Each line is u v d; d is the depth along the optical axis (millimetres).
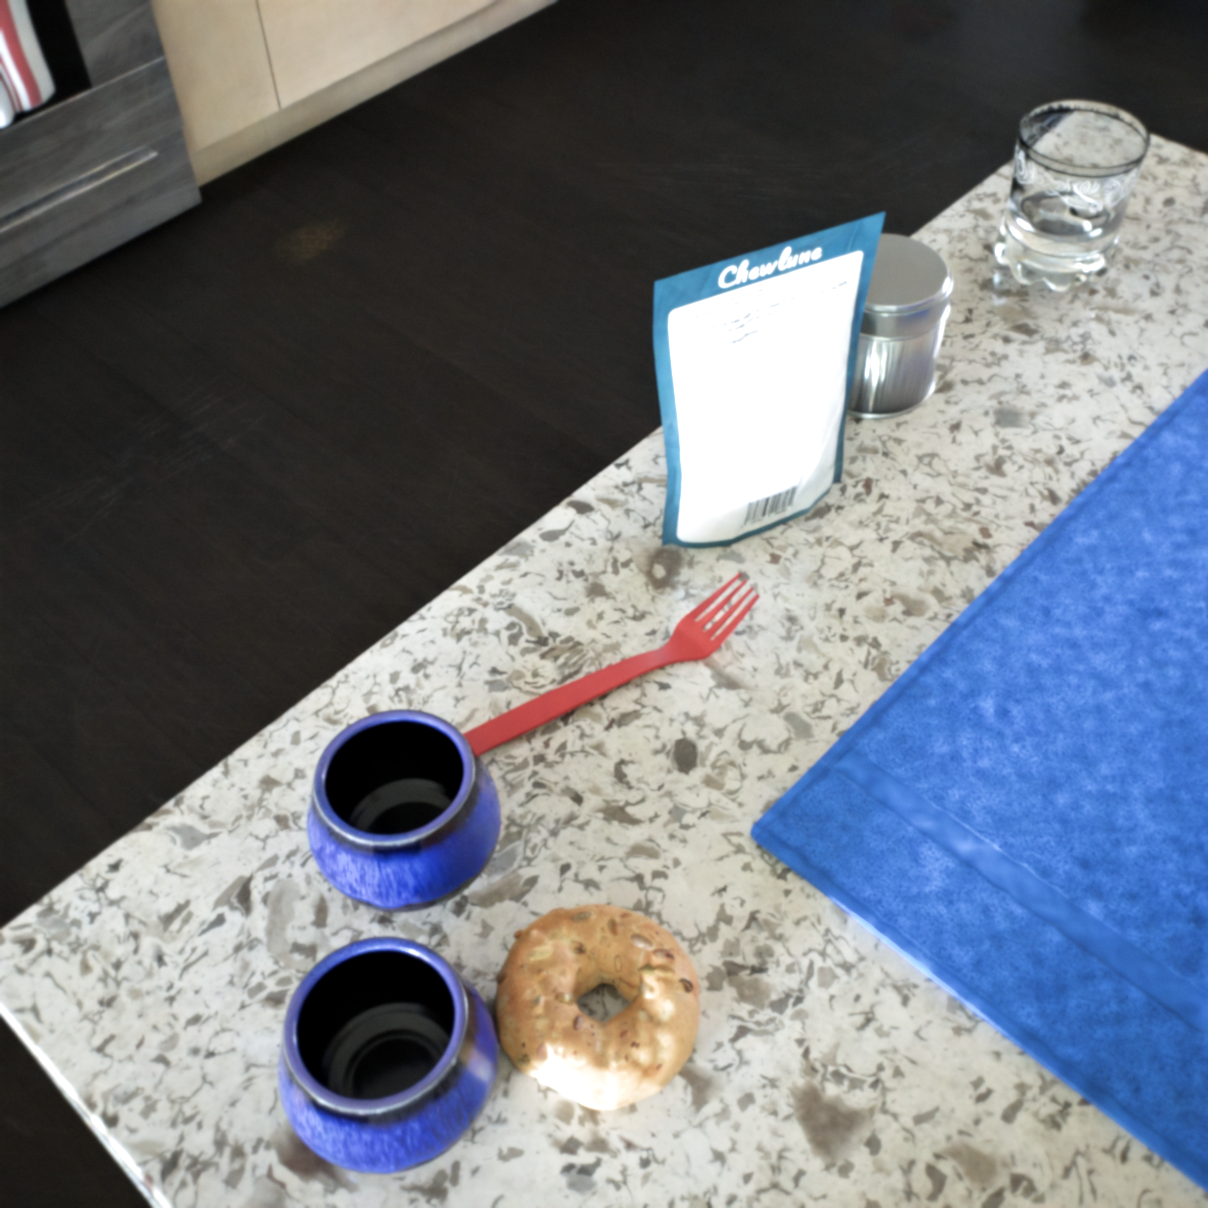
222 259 2532
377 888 606
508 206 2623
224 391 2289
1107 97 2829
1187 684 710
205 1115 580
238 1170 565
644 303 2418
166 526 2087
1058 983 606
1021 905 631
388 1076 583
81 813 1757
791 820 662
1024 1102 577
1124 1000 600
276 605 1979
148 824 674
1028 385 871
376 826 663
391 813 668
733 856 655
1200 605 745
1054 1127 570
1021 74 2897
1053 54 2948
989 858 647
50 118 2250
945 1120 572
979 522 794
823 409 739
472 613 758
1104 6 3080
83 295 2470
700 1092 582
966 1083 582
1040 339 900
